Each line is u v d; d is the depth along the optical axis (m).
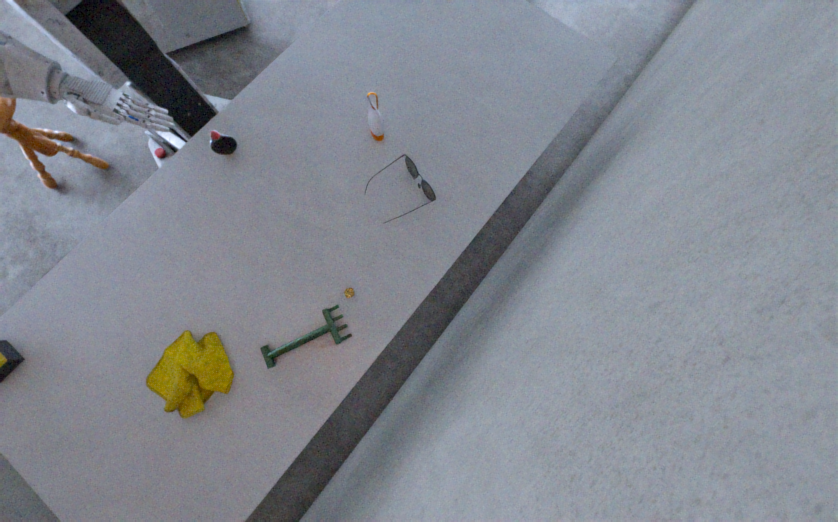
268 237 0.762
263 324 0.720
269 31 1.862
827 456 0.122
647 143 0.654
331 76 0.855
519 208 1.634
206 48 1.839
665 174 0.457
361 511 0.627
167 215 0.774
